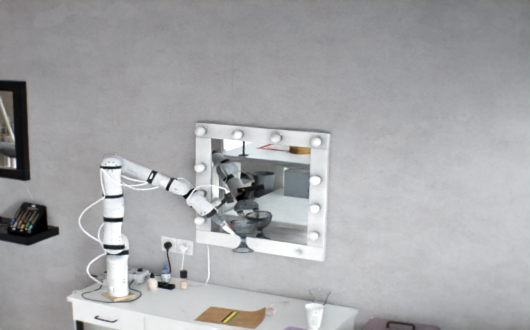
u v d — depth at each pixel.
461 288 3.649
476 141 3.479
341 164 3.782
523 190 3.431
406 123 3.603
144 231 4.354
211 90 3.995
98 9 4.180
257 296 4.054
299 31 3.729
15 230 4.470
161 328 3.827
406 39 3.518
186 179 4.168
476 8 3.351
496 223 3.515
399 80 3.574
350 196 3.797
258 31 3.818
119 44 4.169
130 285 4.196
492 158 3.463
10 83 4.489
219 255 4.181
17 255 4.804
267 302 3.976
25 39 4.430
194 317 3.792
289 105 3.833
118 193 3.855
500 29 3.326
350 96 3.691
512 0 3.275
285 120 3.858
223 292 4.107
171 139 4.156
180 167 4.168
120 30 4.149
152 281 4.096
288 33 3.755
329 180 3.826
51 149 4.512
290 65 3.786
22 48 4.453
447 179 3.574
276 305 3.937
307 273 3.982
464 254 3.610
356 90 3.672
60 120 4.441
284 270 4.035
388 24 3.538
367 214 3.779
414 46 3.509
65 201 4.548
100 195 4.430
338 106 3.727
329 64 3.701
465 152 3.512
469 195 3.544
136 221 4.362
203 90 4.014
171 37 4.028
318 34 3.692
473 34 3.383
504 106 3.392
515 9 3.278
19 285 4.854
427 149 3.586
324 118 3.770
